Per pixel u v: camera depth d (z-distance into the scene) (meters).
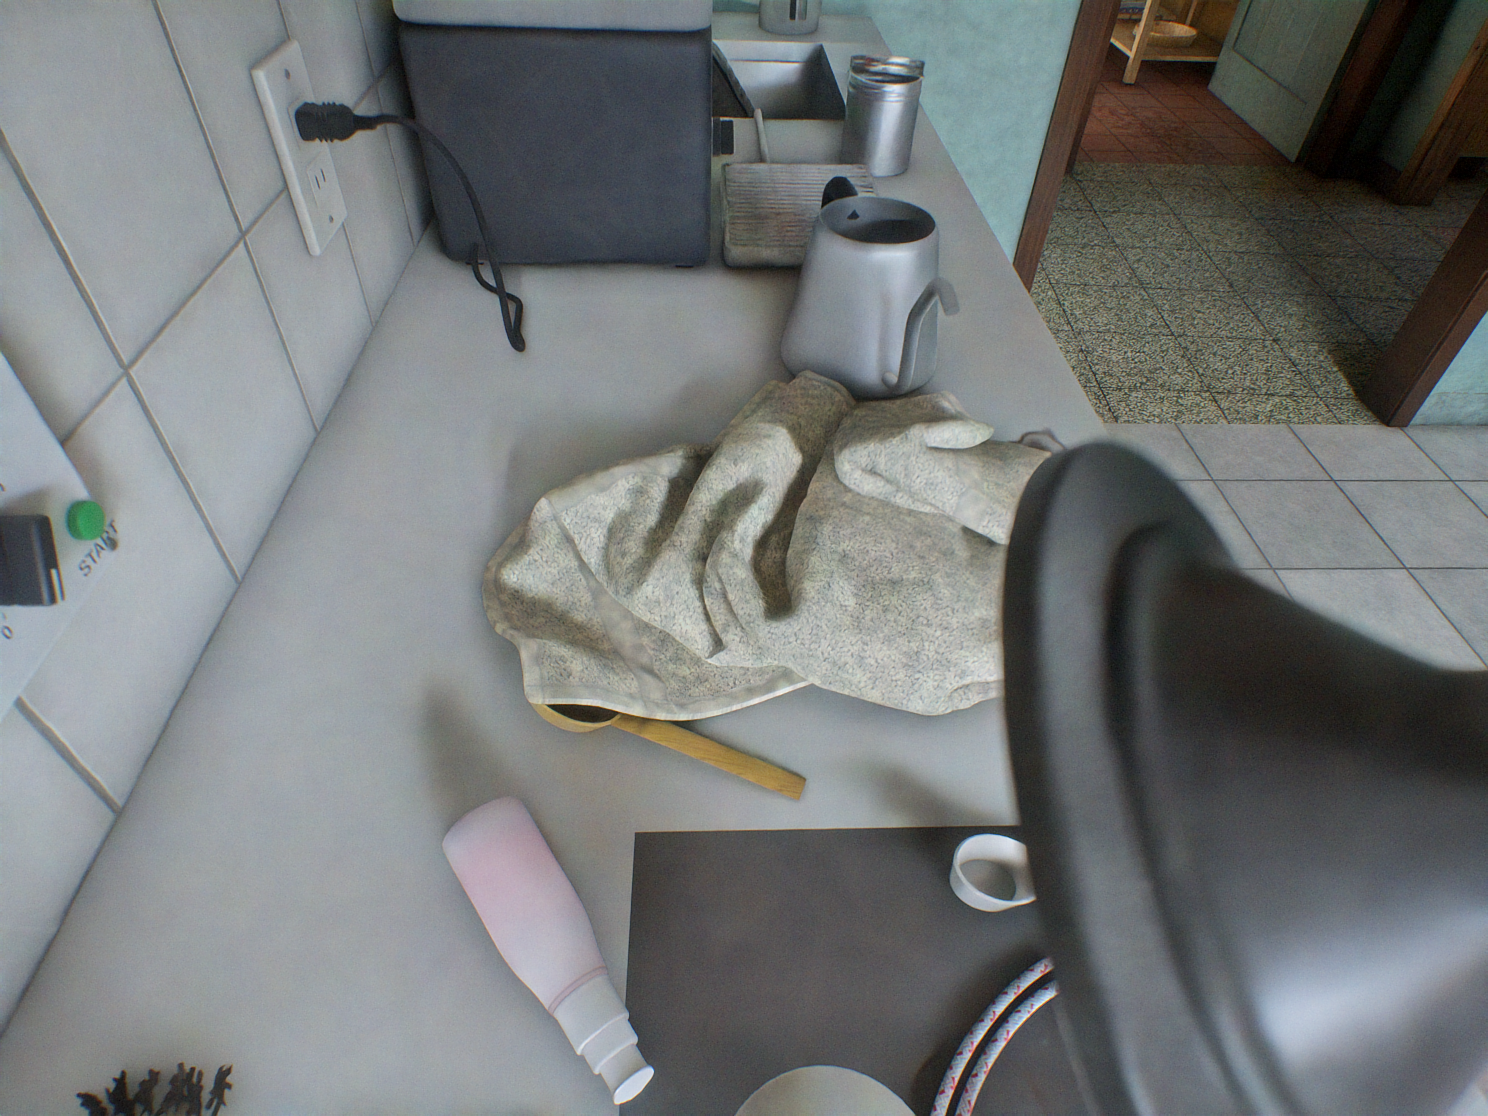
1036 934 0.387
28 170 0.357
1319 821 0.069
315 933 0.377
